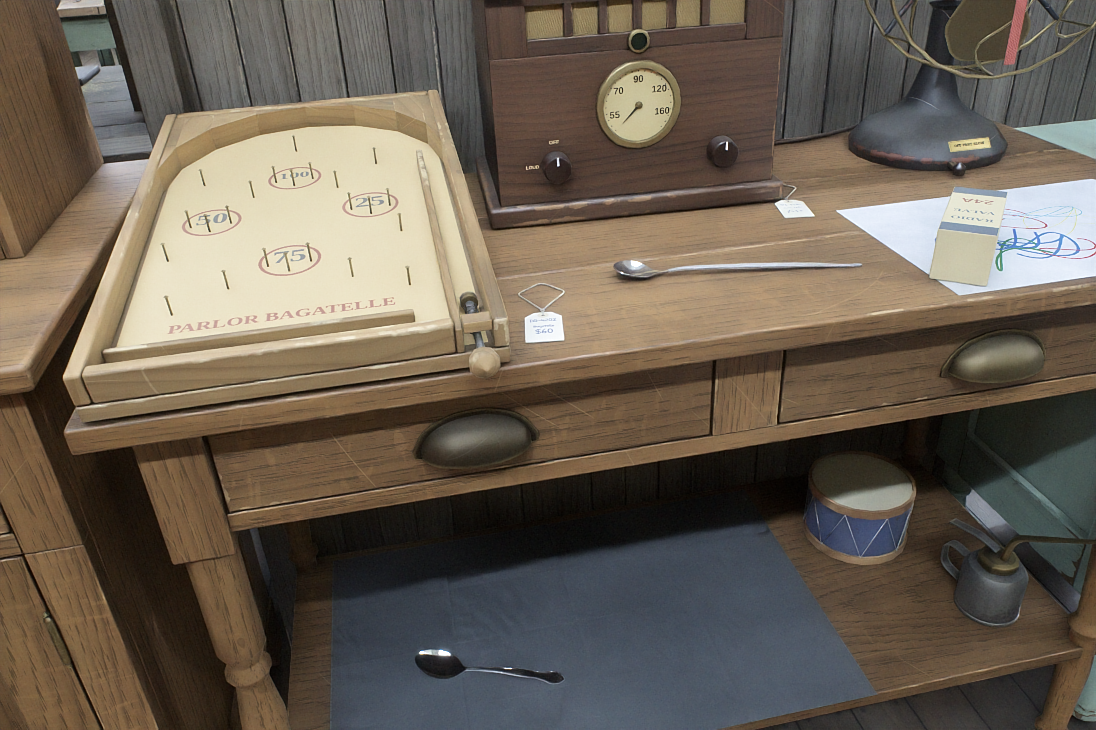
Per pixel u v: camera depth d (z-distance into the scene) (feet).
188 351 2.092
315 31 3.263
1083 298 2.391
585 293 2.468
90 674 2.507
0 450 2.125
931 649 3.450
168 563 3.090
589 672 3.429
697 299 2.400
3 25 2.639
